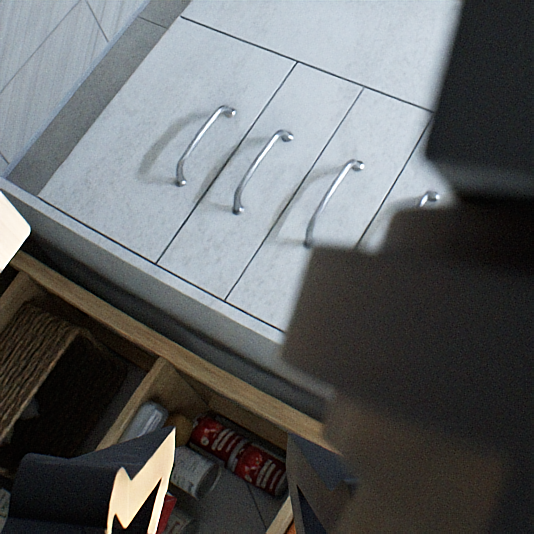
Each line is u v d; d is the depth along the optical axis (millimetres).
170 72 1744
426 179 1506
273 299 1410
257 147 1602
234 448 1647
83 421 1773
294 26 1768
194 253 1485
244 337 1455
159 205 1555
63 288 1656
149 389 1512
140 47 1885
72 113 1801
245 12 1812
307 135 1602
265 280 1434
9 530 148
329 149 1576
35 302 1735
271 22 1784
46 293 1811
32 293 1719
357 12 1765
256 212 1518
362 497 53
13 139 1731
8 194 1632
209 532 1650
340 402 54
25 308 1702
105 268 1649
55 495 156
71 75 1832
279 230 1489
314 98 1651
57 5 1736
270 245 1473
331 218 1488
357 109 1620
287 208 1513
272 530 1317
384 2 1770
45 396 1808
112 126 1682
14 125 1723
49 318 1665
